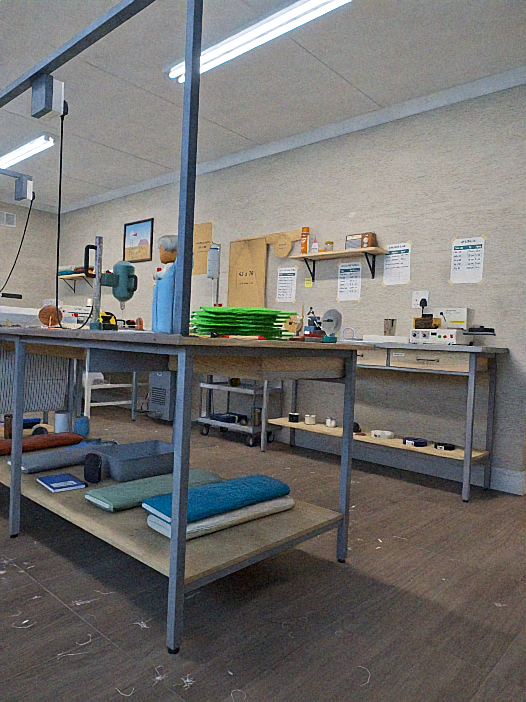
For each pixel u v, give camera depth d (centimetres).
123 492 199.8
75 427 322.6
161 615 158.7
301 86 344.1
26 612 156.9
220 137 438.0
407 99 355.5
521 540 235.7
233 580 183.8
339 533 203.1
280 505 198.4
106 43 303.6
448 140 344.5
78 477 235.4
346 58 307.9
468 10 259.2
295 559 204.0
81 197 654.6
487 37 280.8
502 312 319.9
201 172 514.2
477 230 330.9
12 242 676.5
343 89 345.6
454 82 329.9
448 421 342.2
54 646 140.7
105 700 120.9
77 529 224.5
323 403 411.2
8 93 206.3
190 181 131.4
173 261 150.5
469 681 133.9
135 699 121.7
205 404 507.4
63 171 551.2
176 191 542.6
